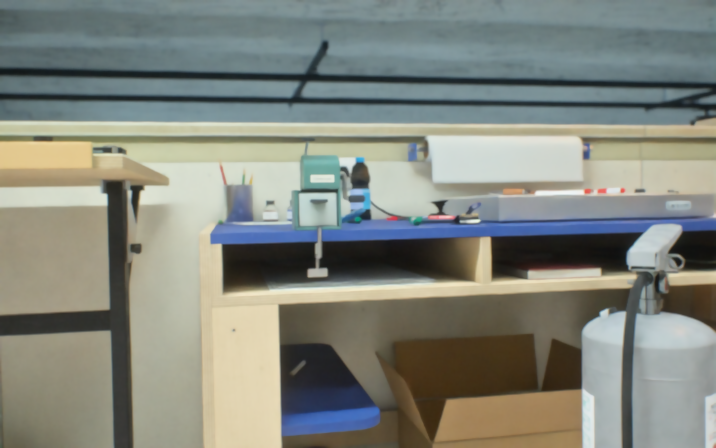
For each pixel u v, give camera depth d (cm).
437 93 737.6
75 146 93.9
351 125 186.8
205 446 110.3
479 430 149.5
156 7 382.0
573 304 203.6
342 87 709.4
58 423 174.6
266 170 184.1
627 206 138.8
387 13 406.3
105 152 98.1
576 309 203.9
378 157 191.0
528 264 135.5
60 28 457.6
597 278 125.6
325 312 188.2
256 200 183.7
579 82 499.0
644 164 207.5
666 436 94.8
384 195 191.0
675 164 209.7
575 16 428.0
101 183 126.9
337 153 188.6
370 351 191.1
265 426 112.2
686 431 94.8
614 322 101.9
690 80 680.4
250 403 111.6
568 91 762.5
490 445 152.6
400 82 471.8
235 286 123.2
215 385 110.4
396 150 192.0
